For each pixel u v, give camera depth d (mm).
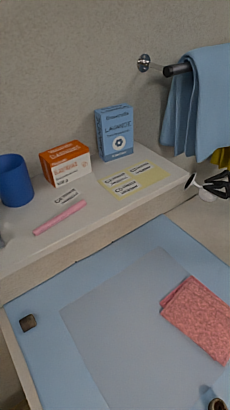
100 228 972
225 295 878
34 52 529
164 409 645
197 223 1143
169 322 812
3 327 810
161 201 1136
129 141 727
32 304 865
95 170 696
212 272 947
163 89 799
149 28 660
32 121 602
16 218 560
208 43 813
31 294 893
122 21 607
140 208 1065
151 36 675
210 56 655
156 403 655
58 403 657
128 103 746
